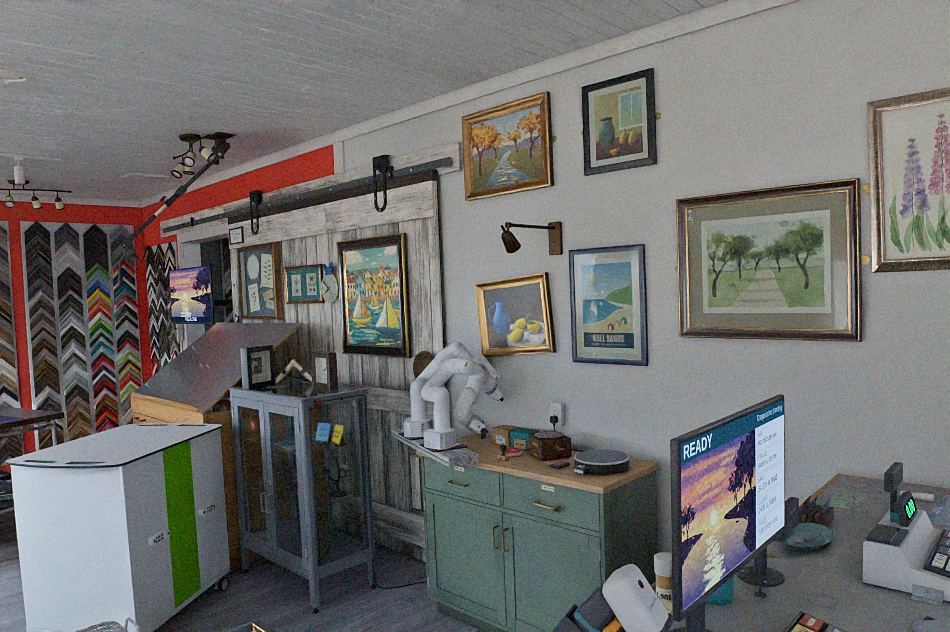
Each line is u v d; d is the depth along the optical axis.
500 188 3.405
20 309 6.070
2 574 3.948
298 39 2.779
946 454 2.146
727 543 1.173
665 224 2.811
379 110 3.929
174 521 3.246
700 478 1.089
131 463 2.951
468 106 3.559
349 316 4.309
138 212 6.855
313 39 2.789
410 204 3.821
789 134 2.437
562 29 2.797
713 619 1.384
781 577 1.551
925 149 2.122
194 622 3.316
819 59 2.345
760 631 1.323
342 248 4.295
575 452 3.116
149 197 6.684
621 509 2.672
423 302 3.836
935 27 2.089
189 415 3.962
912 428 2.213
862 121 2.263
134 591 2.927
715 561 1.137
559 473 2.773
